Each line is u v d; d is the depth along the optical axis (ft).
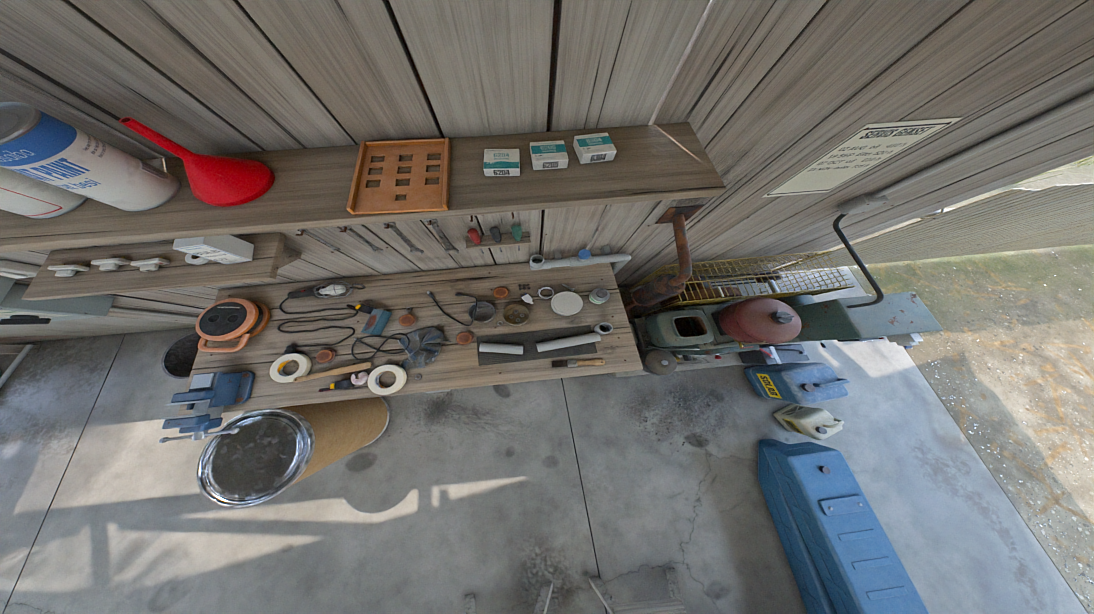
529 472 5.233
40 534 4.871
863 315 3.570
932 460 5.304
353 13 1.031
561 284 3.823
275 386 3.291
